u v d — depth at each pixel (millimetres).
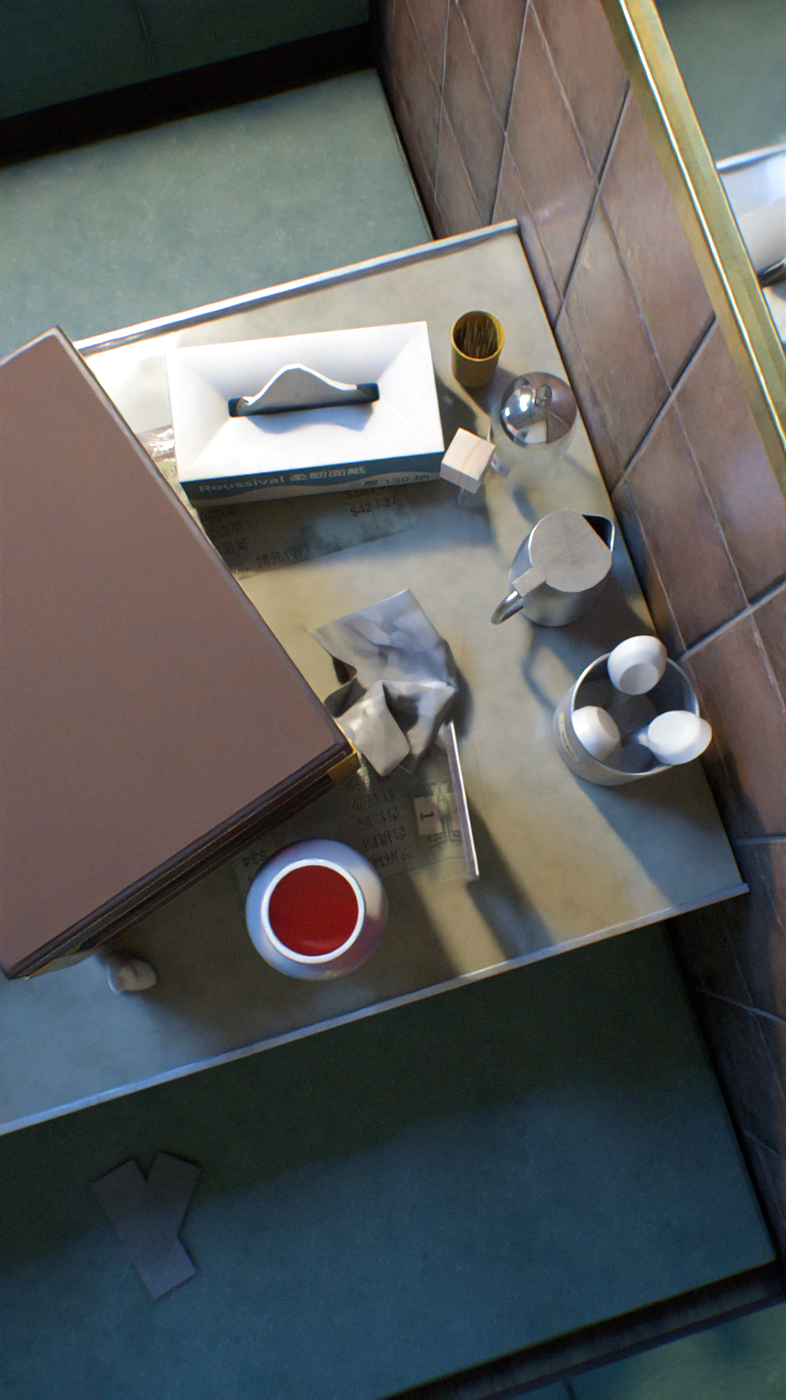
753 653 748
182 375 882
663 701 893
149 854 701
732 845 925
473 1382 1185
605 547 836
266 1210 1142
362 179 1303
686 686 824
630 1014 1179
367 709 847
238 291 1280
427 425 881
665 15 572
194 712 715
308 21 1248
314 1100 1159
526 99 861
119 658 718
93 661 717
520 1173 1153
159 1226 1132
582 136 770
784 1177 1070
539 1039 1173
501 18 862
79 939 728
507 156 955
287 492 923
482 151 1026
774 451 576
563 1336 1137
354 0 1239
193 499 911
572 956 1186
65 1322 1123
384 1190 1148
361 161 1306
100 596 723
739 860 911
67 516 730
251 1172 1147
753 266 560
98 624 721
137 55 1218
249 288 1281
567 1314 1135
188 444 874
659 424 793
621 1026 1177
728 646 790
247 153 1304
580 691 917
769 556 676
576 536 836
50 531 729
